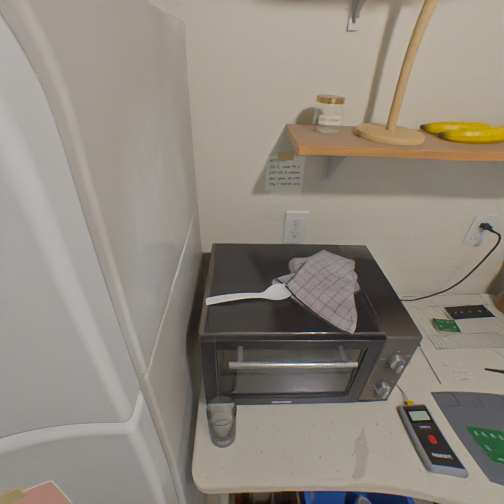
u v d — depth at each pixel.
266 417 0.681
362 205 0.869
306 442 0.638
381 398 0.694
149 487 0.420
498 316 0.977
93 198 0.234
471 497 0.597
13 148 0.151
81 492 0.401
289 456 0.614
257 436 0.646
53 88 0.188
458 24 0.637
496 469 0.635
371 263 0.762
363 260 0.771
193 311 0.752
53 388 0.270
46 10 0.183
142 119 0.344
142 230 0.350
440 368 0.803
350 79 0.680
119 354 0.284
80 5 0.216
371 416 0.690
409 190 0.847
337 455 0.619
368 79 0.680
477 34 0.650
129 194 0.307
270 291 0.651
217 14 0.601
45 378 0.260
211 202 0.844
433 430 0.647
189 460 0.697
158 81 0.406
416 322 0.942
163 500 0.468
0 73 0.147
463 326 0.933
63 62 0.189
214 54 0.641
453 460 0.610
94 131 0.229
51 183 0.177
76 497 0.405
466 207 0.885
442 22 0.632
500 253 0.993
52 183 0.178
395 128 0.668
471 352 0.851
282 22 0.613
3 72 0.148
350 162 0.794
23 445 0.322
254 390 0.699
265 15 0.605
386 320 0.601
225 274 0.701
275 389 0.703
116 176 0.274
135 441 0.342
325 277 0.667
